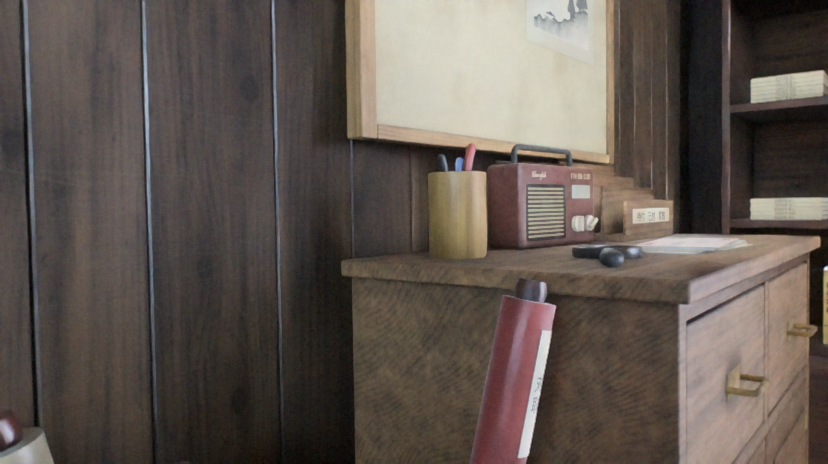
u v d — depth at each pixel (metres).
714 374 0.679
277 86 0.782
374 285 0.816
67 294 0.594
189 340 0.692
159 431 0.666
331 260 0.855
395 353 0.797
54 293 0.585
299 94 0.809
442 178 0.807
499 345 0.553
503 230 0.965
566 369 0.651
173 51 0.674
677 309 0.580
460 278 0.706
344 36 0.870
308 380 0.826
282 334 0.792
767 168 1.940
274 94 0.780
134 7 0.641
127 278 0.638
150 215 0.657
